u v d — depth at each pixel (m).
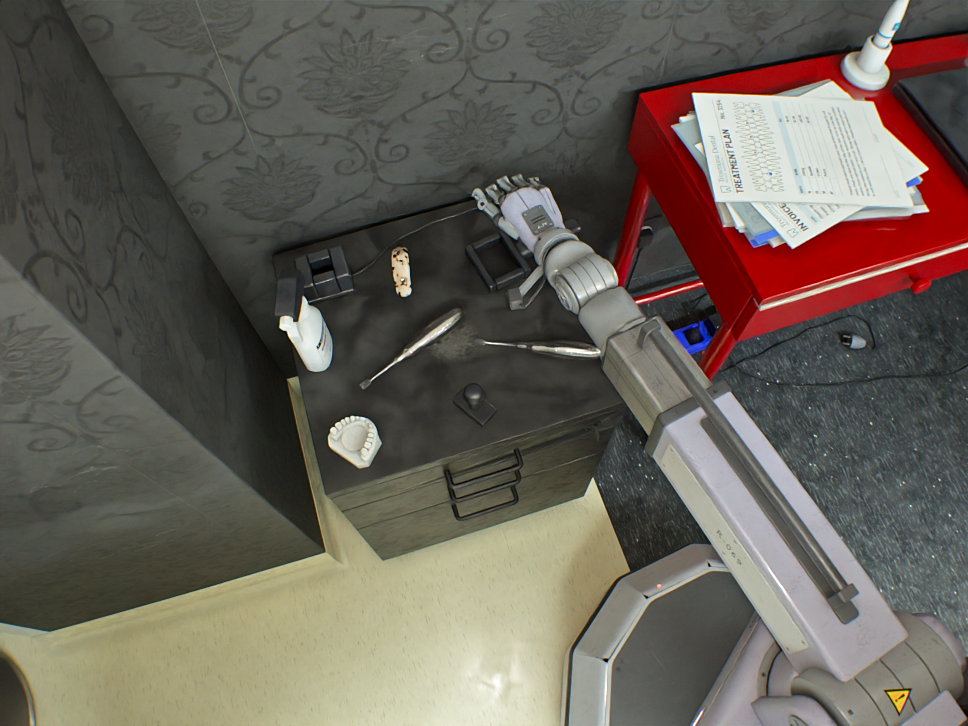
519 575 1.460
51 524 0.853
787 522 0.670
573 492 1.427
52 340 0.535
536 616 1.423
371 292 1.102
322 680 1.375
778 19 1.022
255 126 0.915
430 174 1.115
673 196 1.048
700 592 1.194
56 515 0.833
